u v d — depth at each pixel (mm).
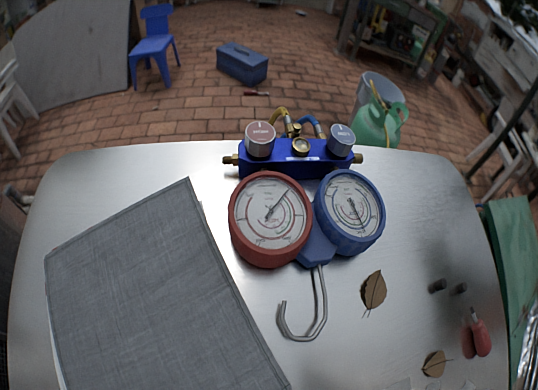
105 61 1271
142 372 154
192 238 235
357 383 170
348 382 171
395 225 275
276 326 201
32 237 194
